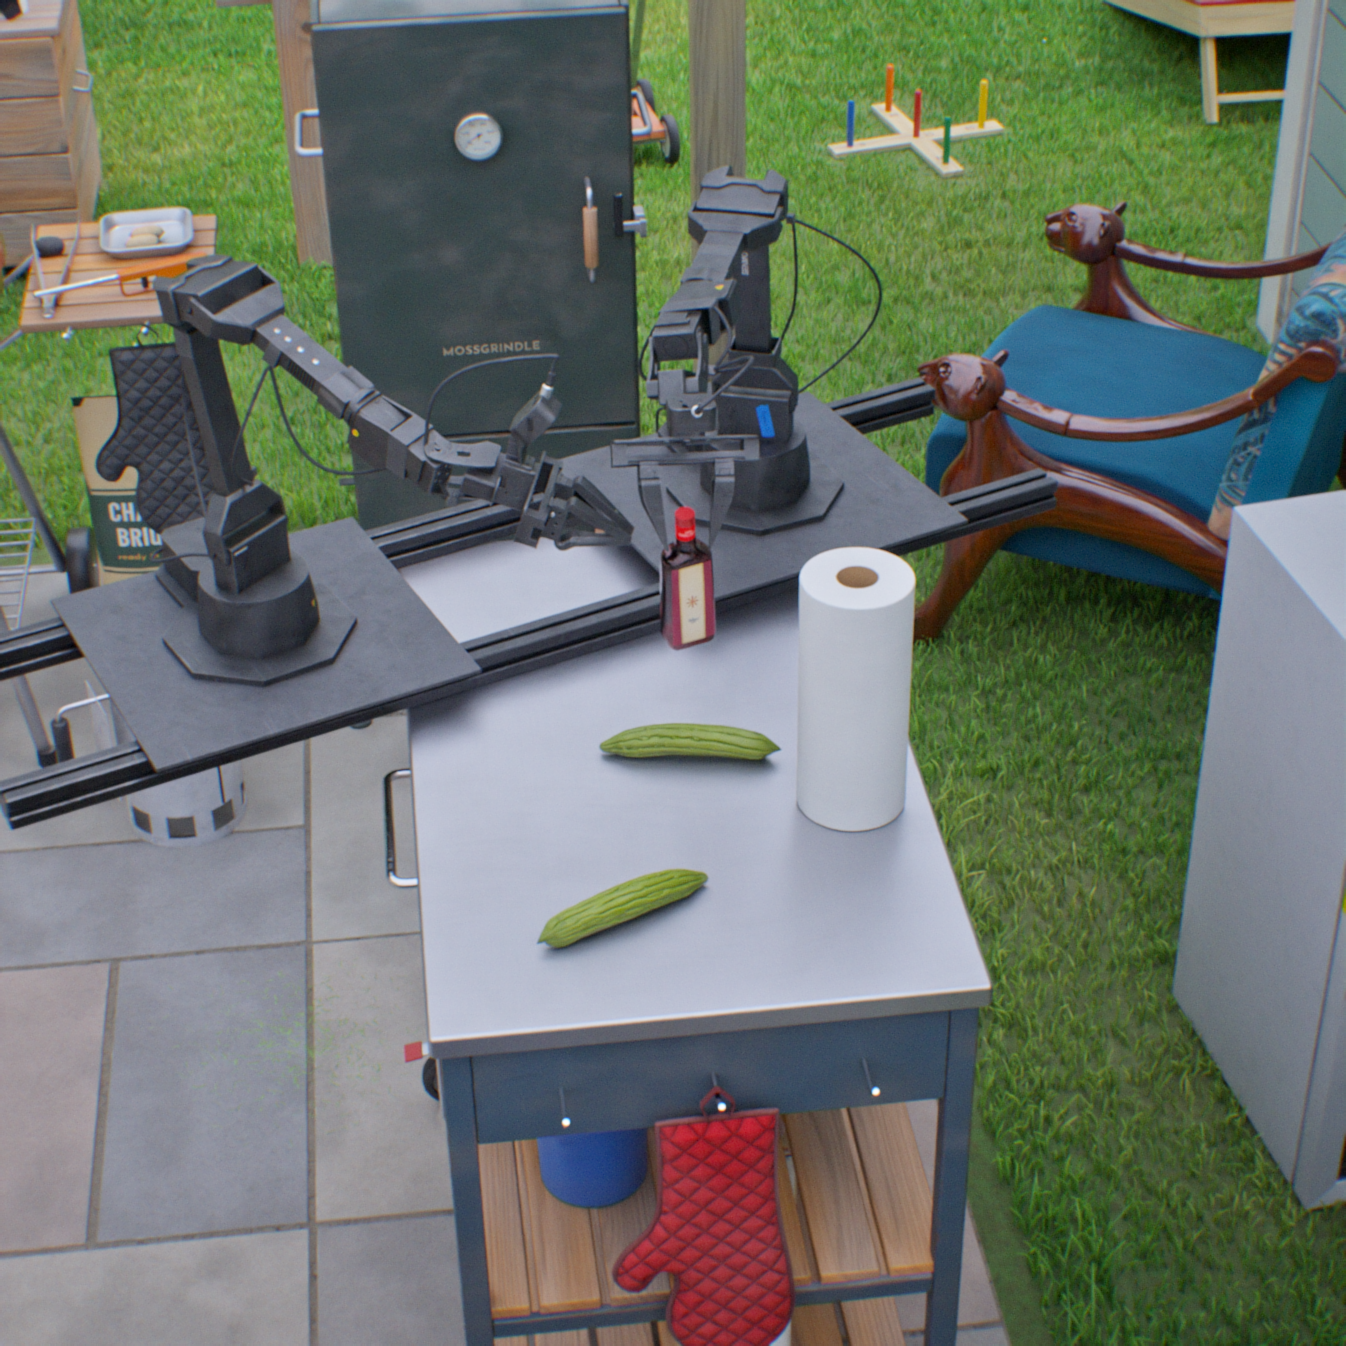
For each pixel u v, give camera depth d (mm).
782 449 3102
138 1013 3804
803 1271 2714
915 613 4555
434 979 2506
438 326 4011
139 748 2764
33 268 4124
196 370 2741
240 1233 3441
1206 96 6492
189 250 4171
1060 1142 3521
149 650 2907
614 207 3907
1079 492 4291
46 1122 3616
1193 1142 3538
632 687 2915
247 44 7056
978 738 4337
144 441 4056
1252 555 3281
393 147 3837
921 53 6917
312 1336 3292
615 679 2929
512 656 2920
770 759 2798
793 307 3025
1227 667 3412
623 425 4155
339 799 4233
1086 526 4318
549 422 2565
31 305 4014
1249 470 4164
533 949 2542
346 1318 3314
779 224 2844
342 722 2849
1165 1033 3712
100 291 4050
